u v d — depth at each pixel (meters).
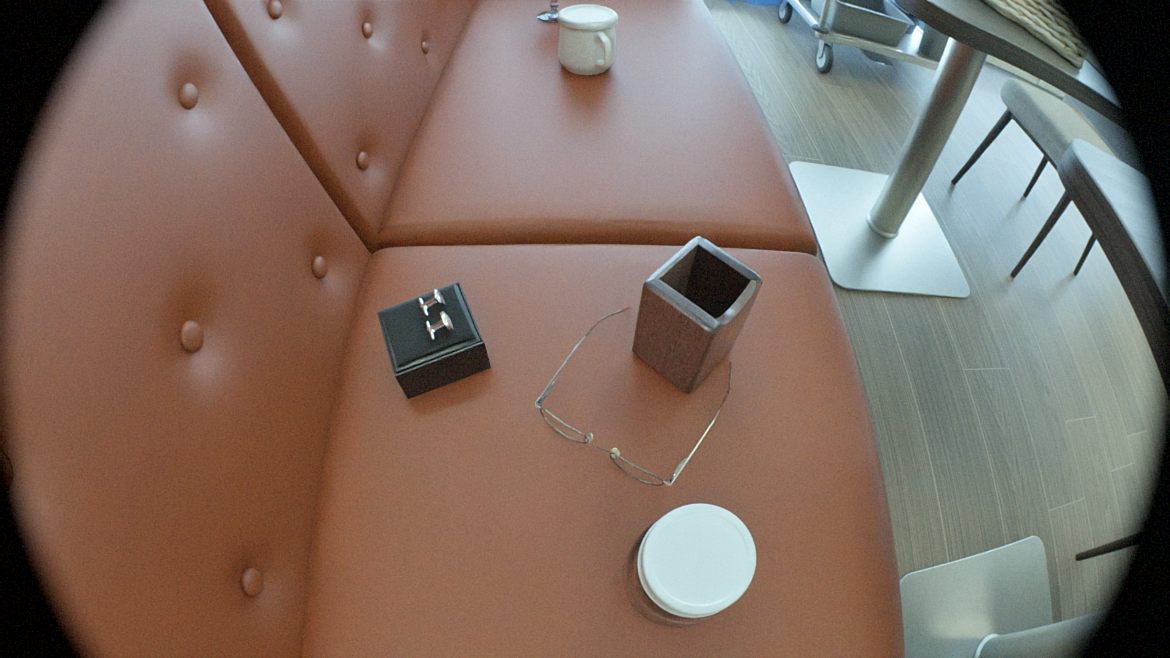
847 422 0.443
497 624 0.353
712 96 0.721
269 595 0.328
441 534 0.388
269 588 0.331
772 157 0.647
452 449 0.427
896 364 0.999
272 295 0.384
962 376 0.983
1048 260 1.217
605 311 0.504
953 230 1.242
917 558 0.777
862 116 1.529
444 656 0.336
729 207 0.588
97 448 0.198
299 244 0.429
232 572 0.292
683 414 0.446
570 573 0.375
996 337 1.043
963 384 0.972
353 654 0.330
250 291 0.357
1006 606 0.688
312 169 0.477
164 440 0.253
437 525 0.392
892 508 0.833
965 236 1.233
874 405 0.947
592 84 0.725
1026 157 1.564
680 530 0.304
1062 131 0.840
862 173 1.326
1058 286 1.158
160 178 0.259
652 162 0.624
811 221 1.201
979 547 0.773
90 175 0.196
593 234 0.578
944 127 0.872
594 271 0.531
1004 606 0.689
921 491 0.847
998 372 0.989
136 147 0.233
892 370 0.991
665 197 0.592
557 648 0.344
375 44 0.569
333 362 0.464
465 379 0.463
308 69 0.431
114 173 0.216
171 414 0.263
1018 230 1.279
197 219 0.299
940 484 0.852
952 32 0.365
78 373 0.190
